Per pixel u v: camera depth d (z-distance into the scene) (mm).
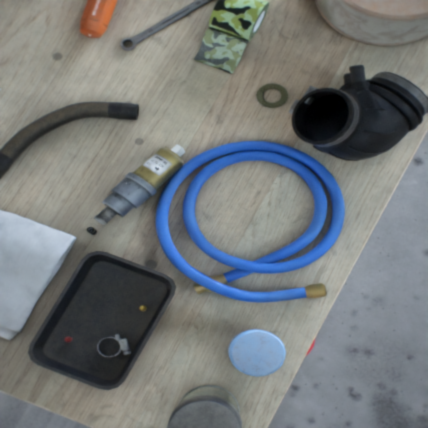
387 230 1696
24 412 1636
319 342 1655
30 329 974
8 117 1024
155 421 952
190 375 961
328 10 1014
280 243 989
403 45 1035
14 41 1042
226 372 961
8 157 993
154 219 997
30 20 1048
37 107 1026
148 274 968
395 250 1688
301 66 1032
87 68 1035
